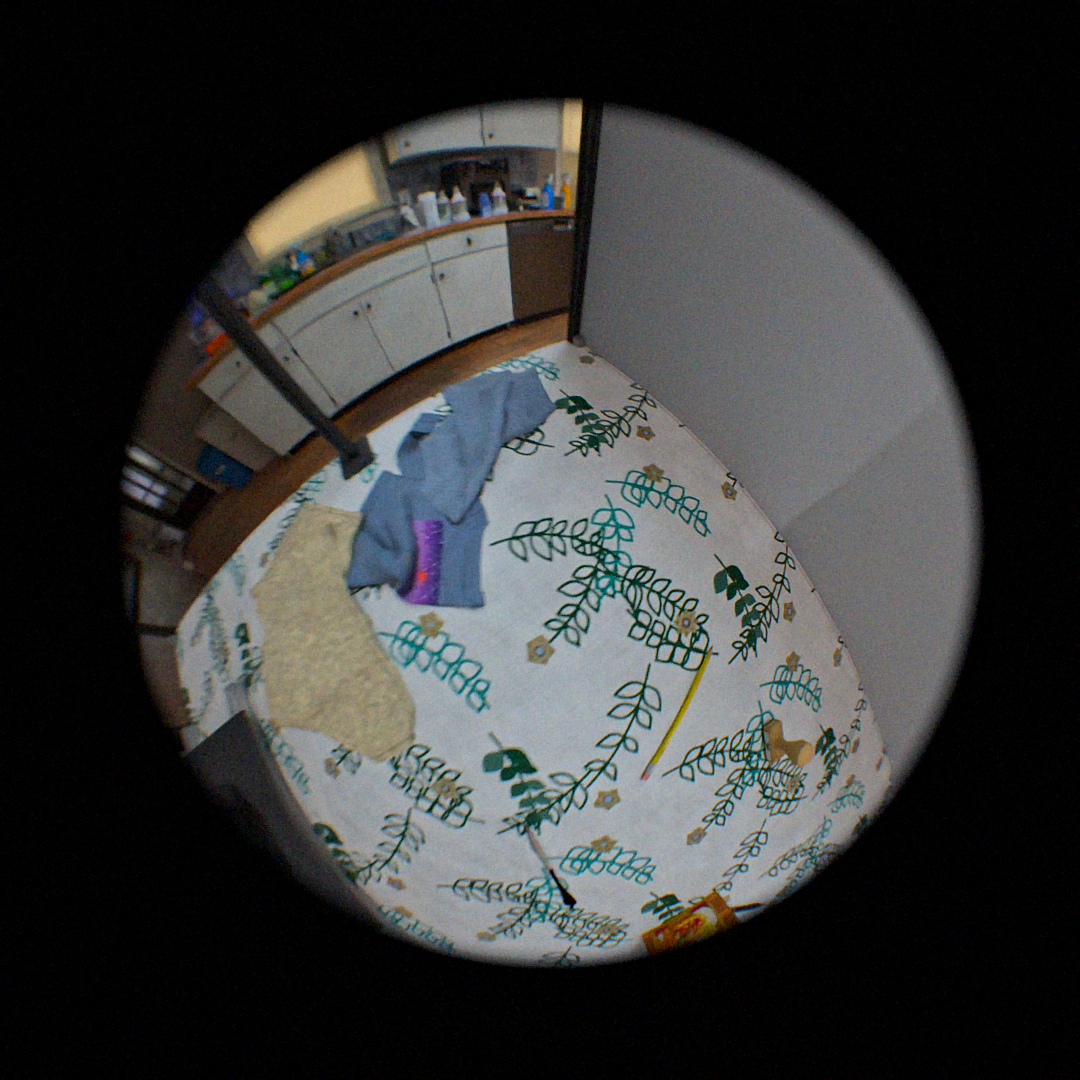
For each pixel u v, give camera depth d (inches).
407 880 4.93
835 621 9.64
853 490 6.68
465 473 12.22
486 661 9.59
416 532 11.07
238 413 29.57
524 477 12.50
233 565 10.32
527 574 10.88
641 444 13.39
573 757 8.22
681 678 9.33
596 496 12.20
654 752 8.20
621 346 14.12
